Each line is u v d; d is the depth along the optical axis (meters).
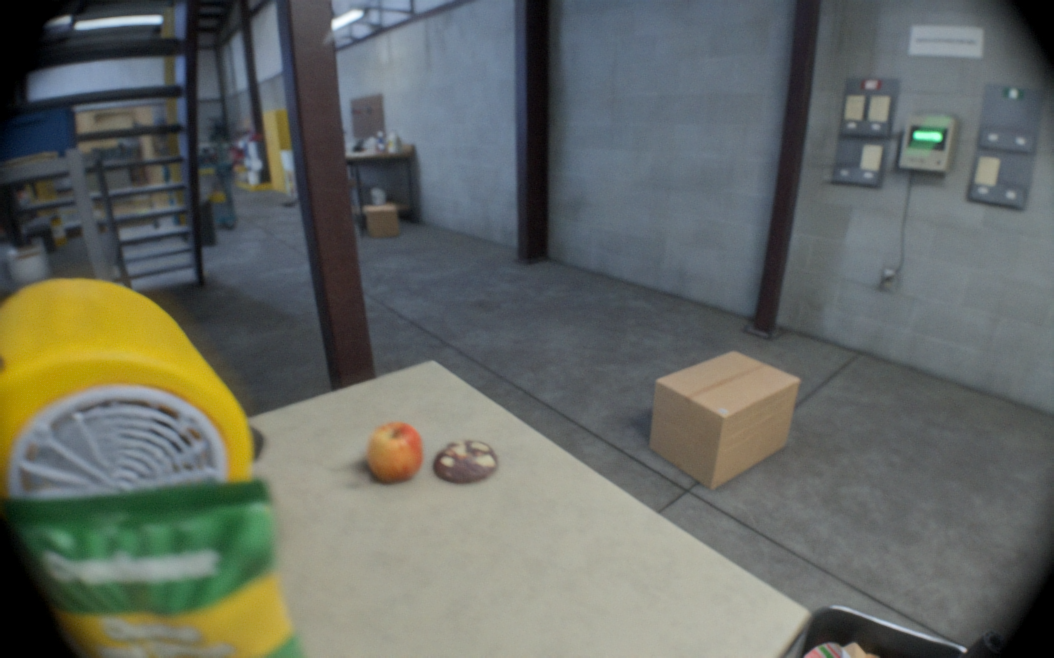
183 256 4.943
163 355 0.393
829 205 2.675
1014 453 1.789
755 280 3.139
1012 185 1.974
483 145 5.031
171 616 0.261
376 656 0.425
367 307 3.445
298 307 3.450
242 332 3.025
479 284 3.942
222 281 4.067
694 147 3.236
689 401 1.703
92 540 0.255
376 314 3.316
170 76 2.644
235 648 0.286
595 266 4.215
